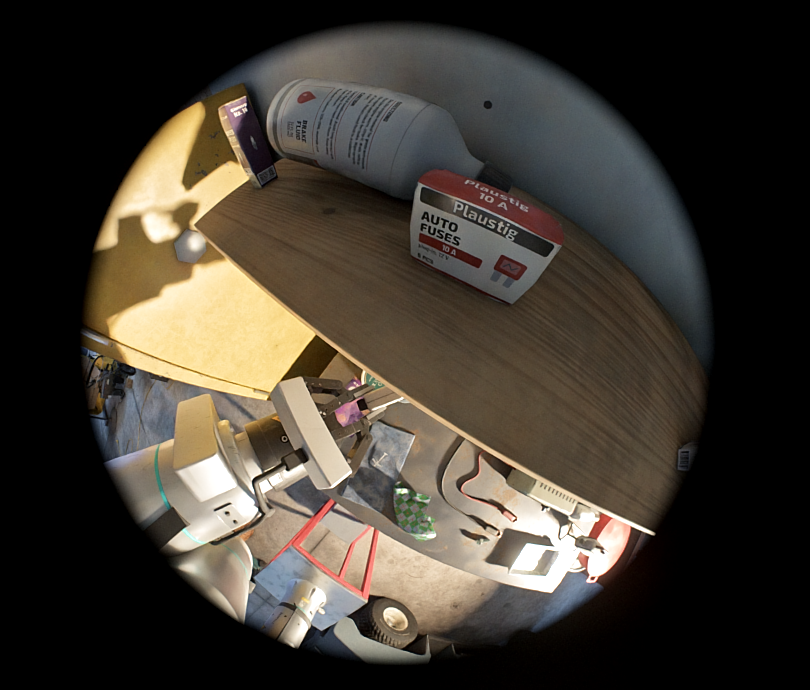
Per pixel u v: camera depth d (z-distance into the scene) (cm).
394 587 93.9
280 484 13.6
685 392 6.8
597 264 10.9
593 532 45.8
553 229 5.3
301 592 32.2
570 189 11.0
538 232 5.2
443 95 9.9
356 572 99.4
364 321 8.7
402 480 57.4
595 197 9.9
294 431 13.0
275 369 65.0
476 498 54.4
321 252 10.3
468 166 8.2
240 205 13.3
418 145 7.0
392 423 64.3
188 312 27.7
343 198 12.4
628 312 9.4
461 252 7.8
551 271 10.2
